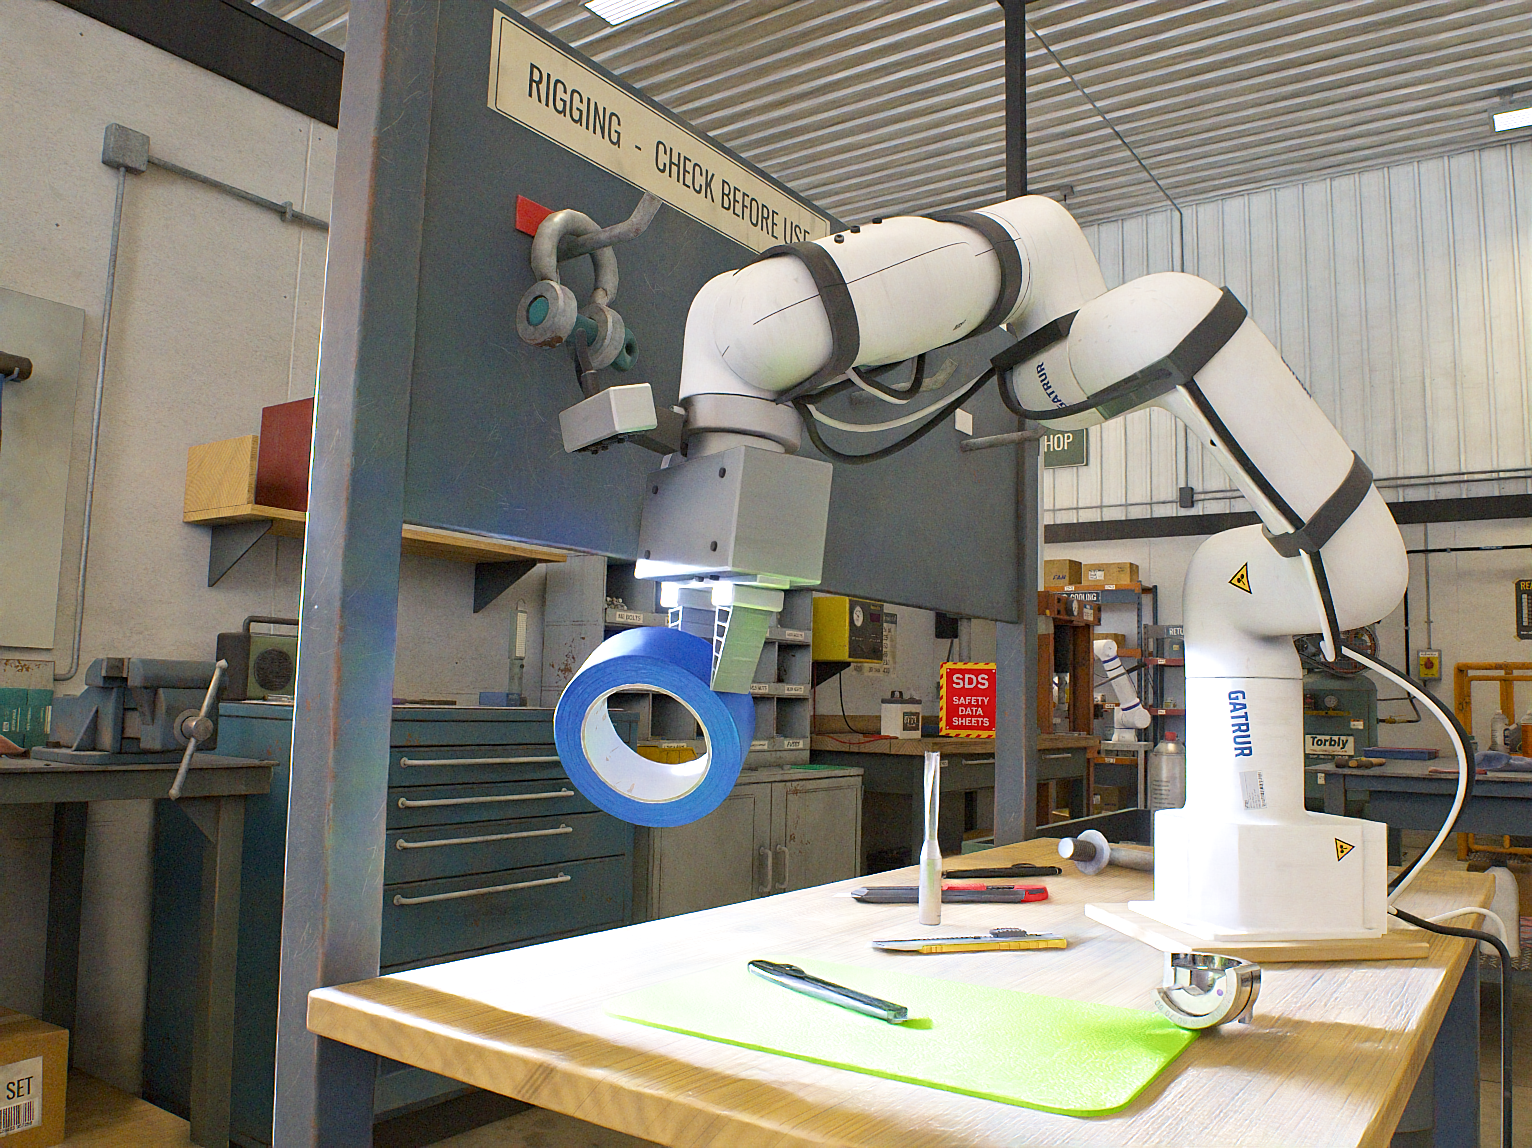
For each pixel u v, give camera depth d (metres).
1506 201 9.070
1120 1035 0.563
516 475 0.772
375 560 0.666
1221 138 9.358
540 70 0.801
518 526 0.771
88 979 2.540
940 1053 0.530
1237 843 0.779
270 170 2.993
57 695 2.518
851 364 0.675
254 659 2.640
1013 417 1.453
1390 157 9.509
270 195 2.991
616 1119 0.487
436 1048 0.554
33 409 2.474
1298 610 0.763
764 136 9.543
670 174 0.915
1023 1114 0.458
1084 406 0.720
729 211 0.978
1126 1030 0.572
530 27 0.795
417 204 0.699
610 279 0.784
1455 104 8.626
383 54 0.682
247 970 2.370
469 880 2.711
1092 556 10.760
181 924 2.529
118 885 2.607
